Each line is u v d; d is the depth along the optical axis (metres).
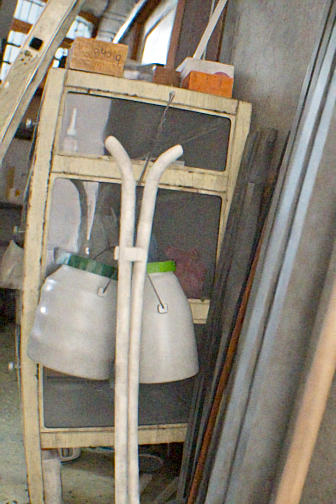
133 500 0.868
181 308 1.018
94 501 1.263
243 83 1.297
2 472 1.294
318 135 0.745
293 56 1.080
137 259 0.824
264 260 0.847
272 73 1.159
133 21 2.760
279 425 0.743
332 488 0.891
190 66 1.239
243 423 0.740
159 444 1.742
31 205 0.954
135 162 1.071
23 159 3.874
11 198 3.468
